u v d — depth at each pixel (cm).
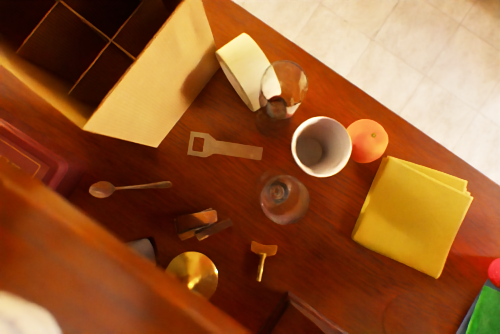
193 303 15.7
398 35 142.1
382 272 49.5
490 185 49.9
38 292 14.9
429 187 48.9
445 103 140.9
